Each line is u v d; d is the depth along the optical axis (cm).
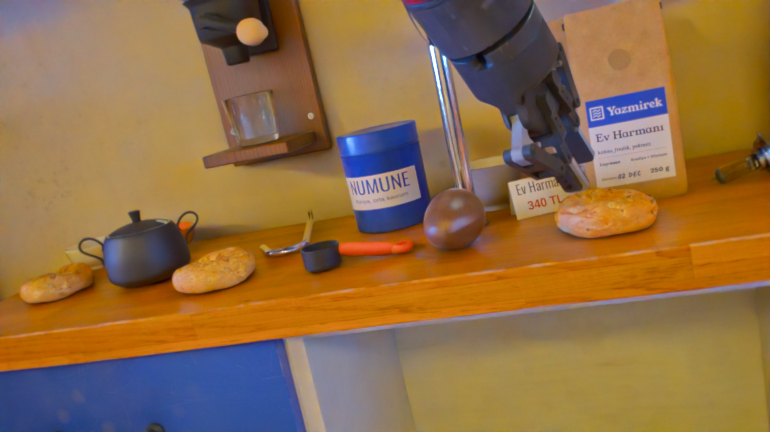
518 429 99.5
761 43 81.9
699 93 84.9
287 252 81.4
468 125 92.1
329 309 63.8
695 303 89.4
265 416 70.5
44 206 110.4
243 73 95.3
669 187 69.8
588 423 96.9
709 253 55.0
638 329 91.9
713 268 55.2
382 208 81.9
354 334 84.2
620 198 64.9
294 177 99.6
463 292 60.4
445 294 60.8
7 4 102.9
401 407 98.2
